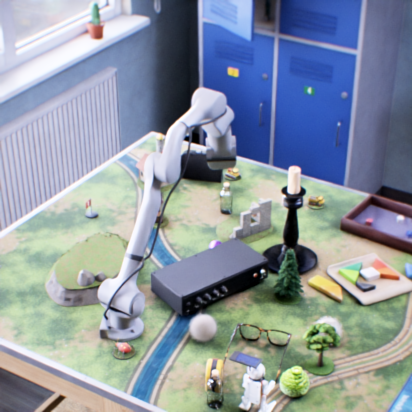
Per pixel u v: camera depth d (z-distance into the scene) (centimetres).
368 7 384.6
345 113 412.5
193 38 492.3
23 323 254.0
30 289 266.7
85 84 424.4
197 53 495.8
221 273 258.8
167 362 240.3
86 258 271.2
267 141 443.1
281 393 230.4
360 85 404.5
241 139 450.9
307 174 440.1
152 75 475.5
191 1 481.5
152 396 230.0
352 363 239.2
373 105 425.8
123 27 432.7
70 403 327.5
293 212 265.7
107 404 242.2
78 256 272.1
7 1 376.8
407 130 451.3
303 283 267.7
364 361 239.8
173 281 256.0
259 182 314.9
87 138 436.8
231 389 231.8
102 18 435.5
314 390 231.1
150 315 256.3
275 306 259.0
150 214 239.9
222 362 232.4
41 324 253.6
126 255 242.4
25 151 402.2
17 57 395.3
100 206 303.3
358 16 386.2
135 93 467.8
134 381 234.5
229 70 434.4
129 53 452.7
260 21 422.9
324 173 434.6
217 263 262.8
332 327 233.5
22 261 278.2
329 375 235.6
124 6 443.3
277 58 417.2
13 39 389.8
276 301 260.9
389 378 234.5
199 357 241.8
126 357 241.6
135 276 243.3
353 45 394.0
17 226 294.0
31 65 397.7
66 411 324.3
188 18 486.9
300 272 270.3
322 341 229.7
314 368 237.2
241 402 227.9
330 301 260.7
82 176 444.0
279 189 311.0
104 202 305.3
